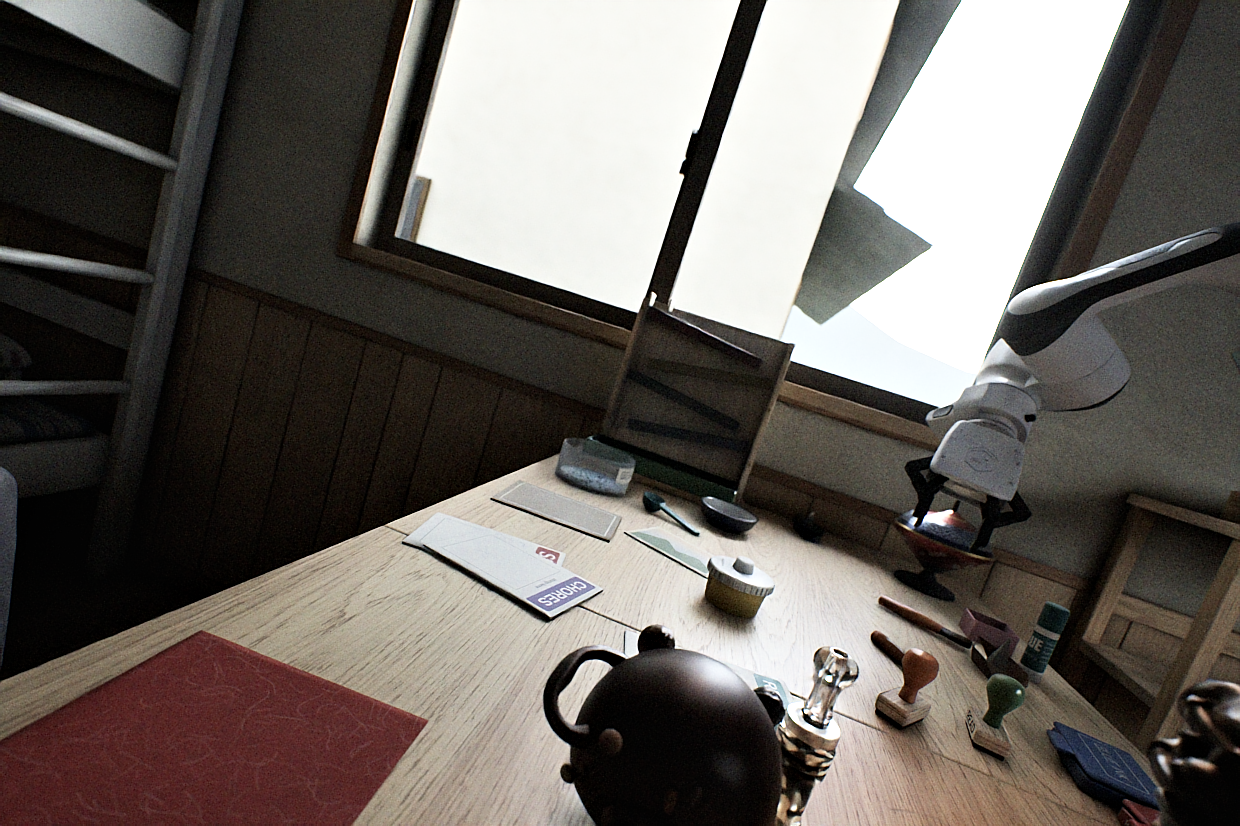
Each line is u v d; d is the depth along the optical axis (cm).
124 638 35.8
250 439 157.3
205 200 155.2
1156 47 109.7
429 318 144.6
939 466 80.9
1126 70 114.4
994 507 78.1
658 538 86.5
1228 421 112.3
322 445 152.9
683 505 111.7
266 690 35.3
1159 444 114.9
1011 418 82.8
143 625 37.4
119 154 159.8
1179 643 116.3
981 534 76.0
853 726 52.7
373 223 151.0
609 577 67.8
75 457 146.5
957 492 82.0
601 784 29.0
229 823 27.0
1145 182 112.3
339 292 149.1
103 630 142.1
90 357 166.2
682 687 29.5
